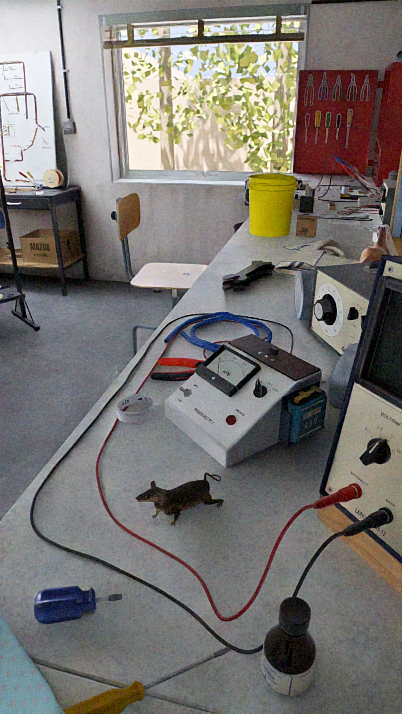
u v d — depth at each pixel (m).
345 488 0.459
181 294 3.822
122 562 0.502
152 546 0.519
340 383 0.692
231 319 1.057
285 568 0.493
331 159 3.242
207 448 0.647
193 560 0.503
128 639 0.427
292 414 0.634
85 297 3.787
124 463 0.643
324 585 0.474
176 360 0.874
